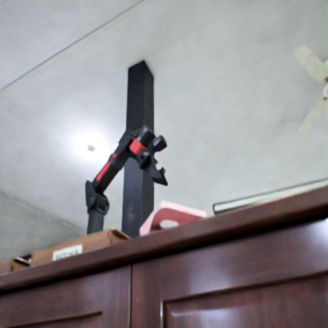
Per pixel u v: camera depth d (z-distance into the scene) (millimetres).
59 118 3871
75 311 681
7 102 3779
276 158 3991
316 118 3356
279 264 515
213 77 3335
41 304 736
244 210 542
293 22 2902
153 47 3177
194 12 2923
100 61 3327
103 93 3582
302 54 2737
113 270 670
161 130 3855
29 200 4995
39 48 3250
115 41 3170
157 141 1277
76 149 4187
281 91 3374
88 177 4527
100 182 1387
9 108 3836
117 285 652
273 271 515
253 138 3816
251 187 4372
